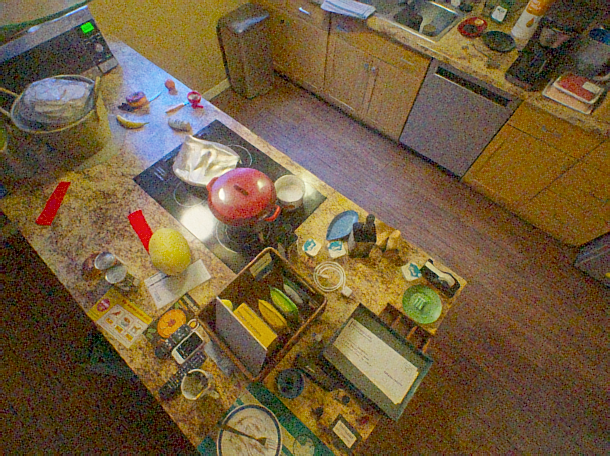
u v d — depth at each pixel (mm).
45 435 1732
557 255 2263
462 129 2161
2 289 2117
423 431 1753
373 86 2416
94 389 1839
